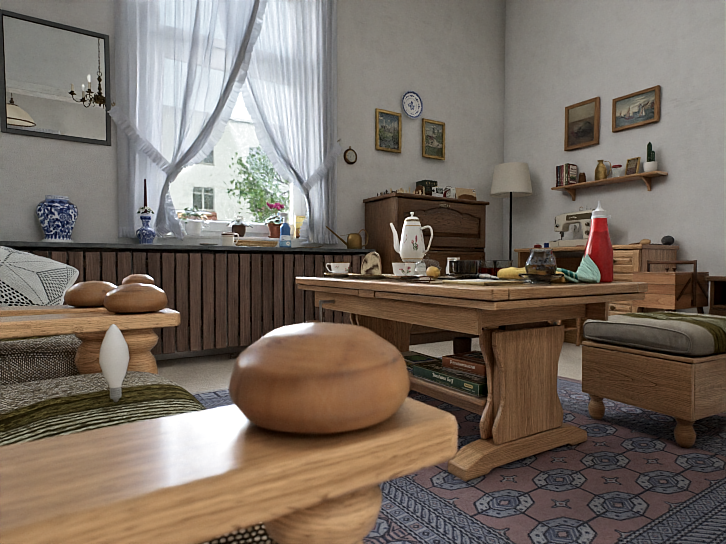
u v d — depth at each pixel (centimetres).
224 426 25.8
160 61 293.2
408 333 221.5
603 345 180.1
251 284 306.8
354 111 377.5
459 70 437.3
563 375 261.8
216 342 295.1
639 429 175.0
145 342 85.4
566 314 156.9
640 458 149.0
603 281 148.5
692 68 330.0
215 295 294.5
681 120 335.8
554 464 143.9
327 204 363.0
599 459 148.0
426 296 136.9
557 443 154.0
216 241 320.8
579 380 247.8
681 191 336.1
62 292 145.1
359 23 378.3
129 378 72.3
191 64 299.4
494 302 114.9
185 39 299.4
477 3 447.6
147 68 288.2
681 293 274.5
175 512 18.5
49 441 23.8
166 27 292.5
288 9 340.8
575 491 127.1
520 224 455.4
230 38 314.4
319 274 332.8
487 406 145.1
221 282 295.9
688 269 332.9
